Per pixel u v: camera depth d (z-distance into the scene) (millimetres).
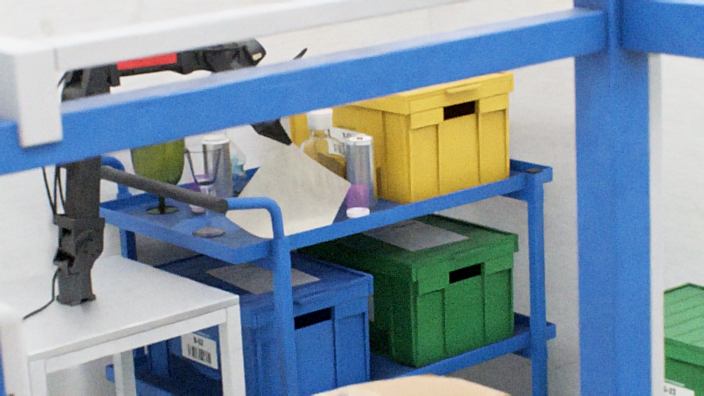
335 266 3737
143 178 3486
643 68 1351
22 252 3736
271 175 3528
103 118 1069
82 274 3303
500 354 3862
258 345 3513
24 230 3731
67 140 1056
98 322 3207
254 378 3532
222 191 3748
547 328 3941
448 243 3881
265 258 3437
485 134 3813
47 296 3372
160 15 3853
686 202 3834
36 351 3070
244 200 3339
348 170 3679
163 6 3854
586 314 1400
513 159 3956
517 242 3908
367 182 3671
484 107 3781
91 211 3297
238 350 3341
